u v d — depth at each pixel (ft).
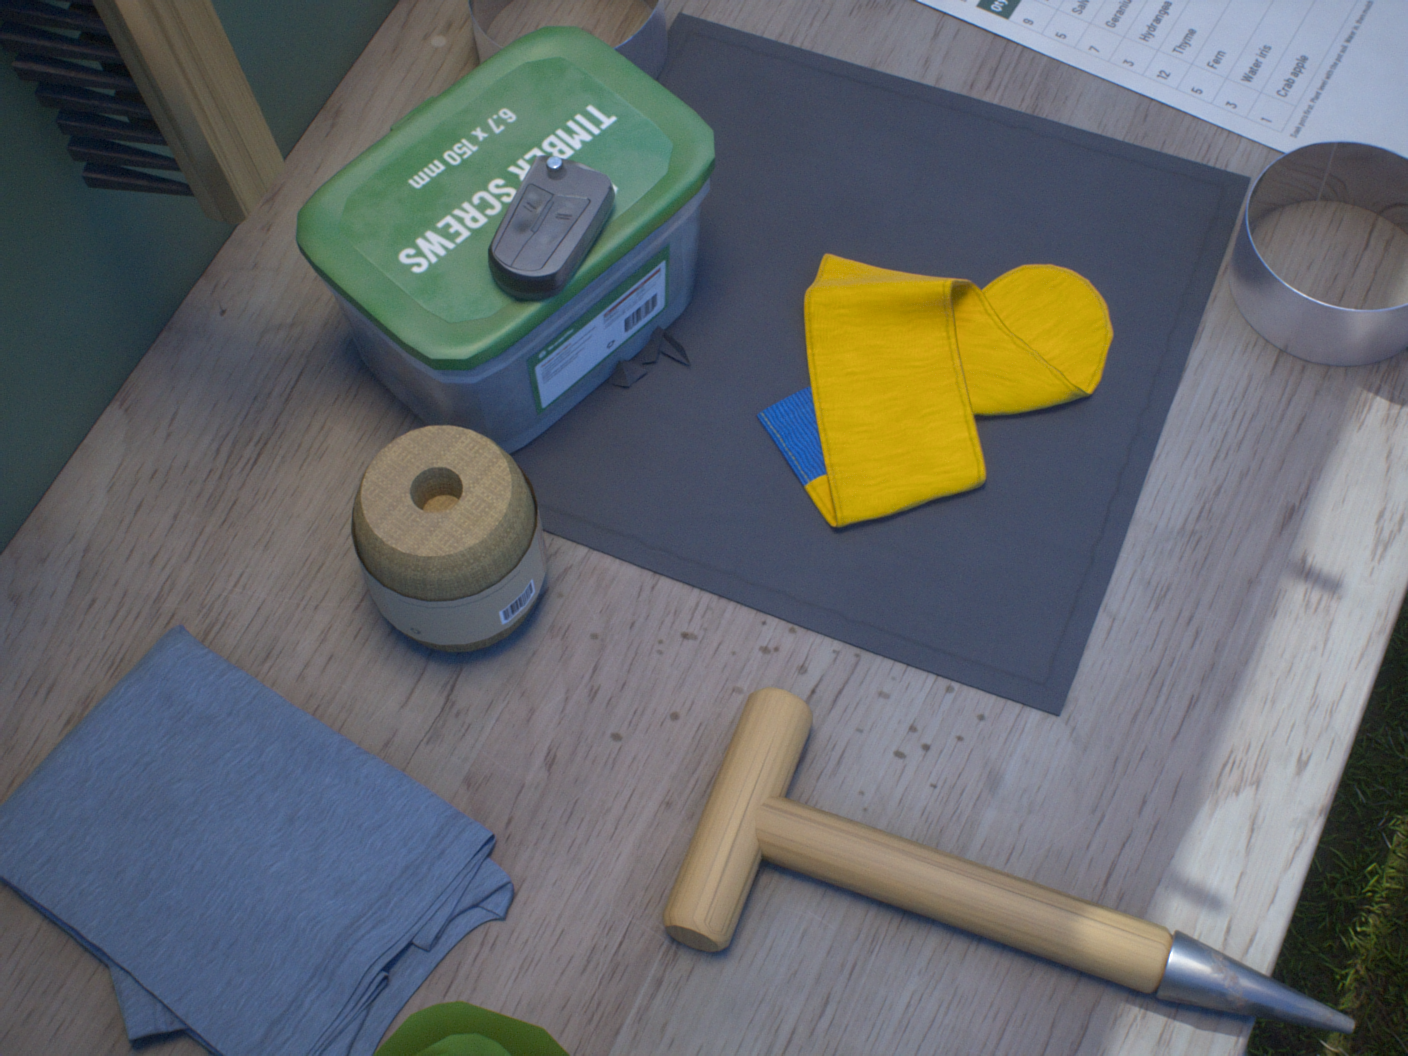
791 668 3.043
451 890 2.862
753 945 2.841
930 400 3.212
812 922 2.855
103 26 2.574
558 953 2.843
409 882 2.866
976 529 3.140
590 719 3.012
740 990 2.811
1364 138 3.485
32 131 2.856
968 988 2.804
